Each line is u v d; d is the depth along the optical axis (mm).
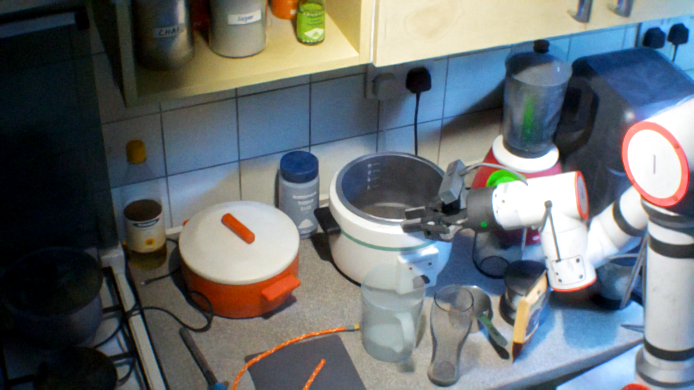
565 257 1642
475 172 2257
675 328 1404
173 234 2065
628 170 1348
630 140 1326
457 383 1775
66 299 1743
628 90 1987
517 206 1646
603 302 1919
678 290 1376
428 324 1887
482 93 2169
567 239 1633
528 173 1976
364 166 2003
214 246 1852
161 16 1497
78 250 1851
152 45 1529
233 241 1863
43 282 1767
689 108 1308
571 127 1971
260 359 1804
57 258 1823
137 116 1880
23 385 1764
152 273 1973
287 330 1866
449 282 1978
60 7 1687
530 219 1648
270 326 1872
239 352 1819
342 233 1900
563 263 1646
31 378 1734
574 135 2105
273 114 1997
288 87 1972
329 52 1614
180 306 1905
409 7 1566
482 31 1648
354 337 1857
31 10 1668
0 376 1777
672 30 2247
